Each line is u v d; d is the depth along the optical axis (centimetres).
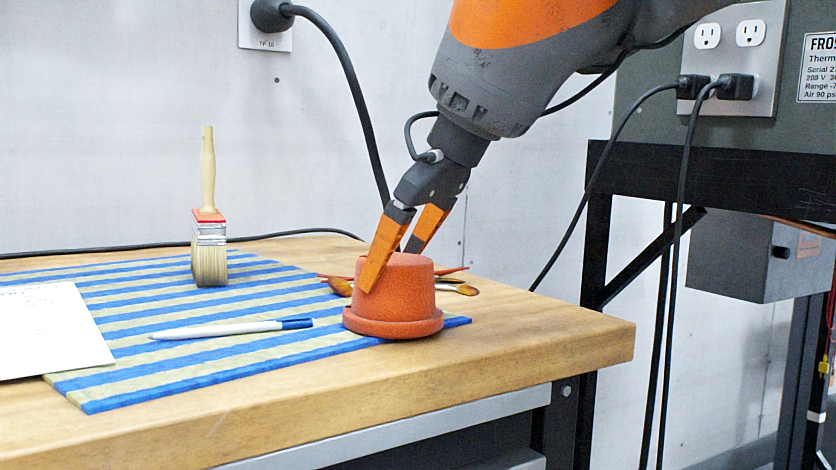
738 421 221.0
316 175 124.4
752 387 222.7
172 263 94.0
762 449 231.4
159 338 62.3
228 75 112.8
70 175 102.0
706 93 83.2
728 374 213.4
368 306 66.8
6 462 43.0
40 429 46.3
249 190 117.8
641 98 86.9
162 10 105.7
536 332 71.7
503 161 149.0
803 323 205.2
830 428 172.7
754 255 111.1
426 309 67.6
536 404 71.6
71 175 102.1
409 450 65.9
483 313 77.9
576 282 168.1
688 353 199.6
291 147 120.9
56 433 45.8
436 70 61.0
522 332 71.5
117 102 104.1
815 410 158.8
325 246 112.7
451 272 93.0
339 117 125.3
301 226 124.3
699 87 89.5
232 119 114.3
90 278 84.2
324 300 78.8
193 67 109.5
